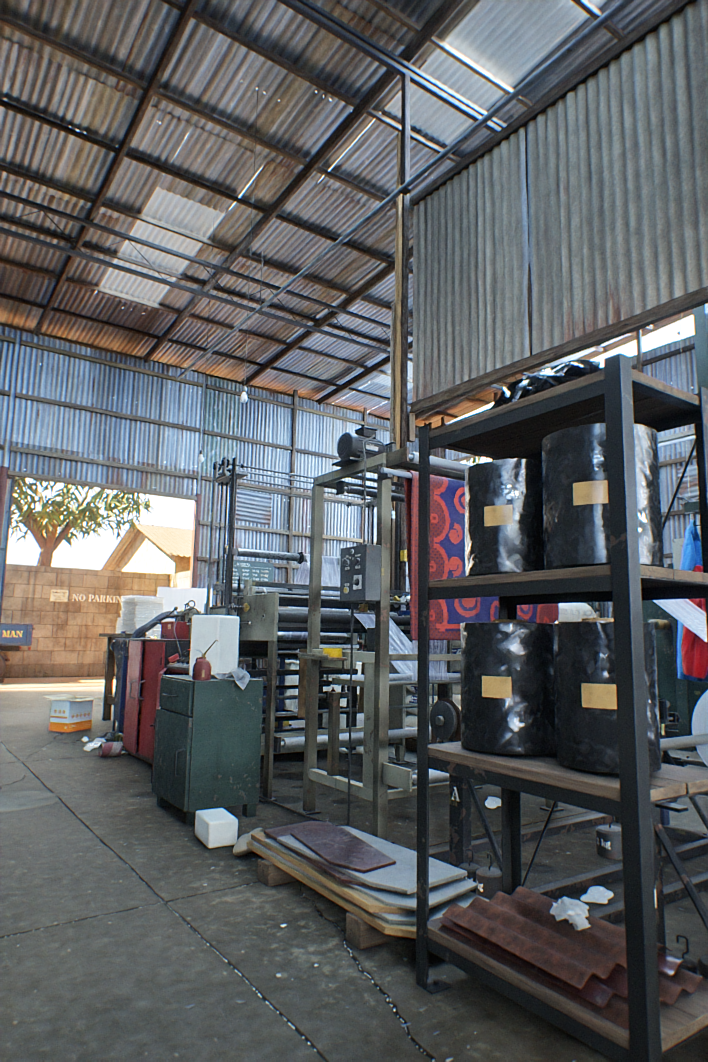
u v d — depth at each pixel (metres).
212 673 3.251
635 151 3.867
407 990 1.610
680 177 3.613
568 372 1.581
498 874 2.073
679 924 2.016
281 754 4.759
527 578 1.488
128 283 9.089
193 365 3.857
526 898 1.708
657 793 1.267
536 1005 1.358
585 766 1.380
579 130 4.174
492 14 5.399
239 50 5.682
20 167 6.971
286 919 1.999
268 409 12.221
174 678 3.422
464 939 1.561
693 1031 1.245
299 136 6.611
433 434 1.802
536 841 2.819
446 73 5.932
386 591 2.890
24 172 7.043
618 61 4.020
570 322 4.094
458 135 6.643
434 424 14.505
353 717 4.840
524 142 4.547
